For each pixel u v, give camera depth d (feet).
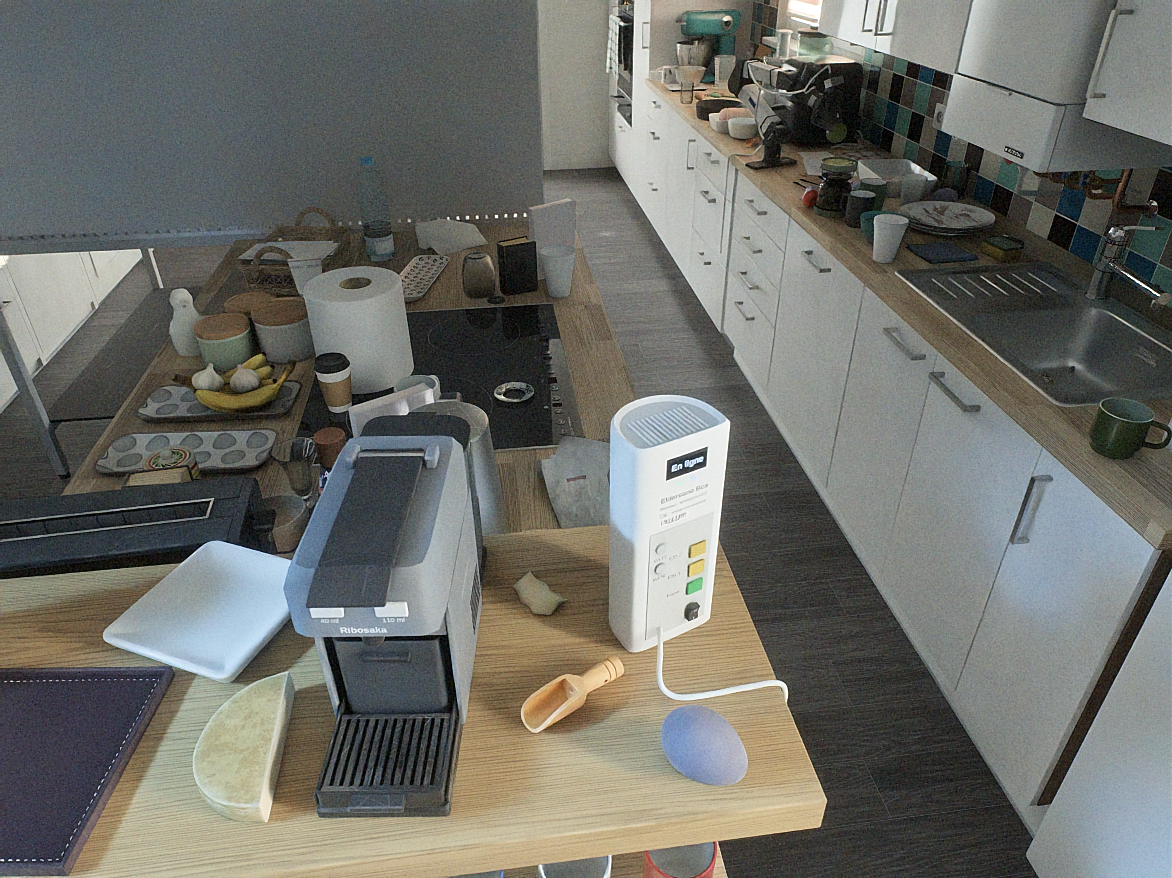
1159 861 4.310
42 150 7.661
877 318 7.112
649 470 2.275
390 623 2.000
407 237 7.962
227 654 2.638
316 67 7.548
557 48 19.628
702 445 2.333
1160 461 4.611
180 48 7.339
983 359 5.678
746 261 10.562
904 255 7.406
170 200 8.035
